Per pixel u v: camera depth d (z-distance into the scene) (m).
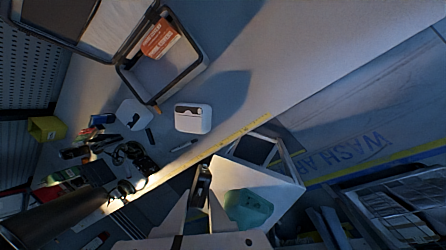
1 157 0.762
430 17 0.208
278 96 0.312
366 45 0.240
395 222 0.757
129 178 0.601
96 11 0.252
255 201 0.531
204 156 0.442
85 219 1.006
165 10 0.279
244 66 0.315
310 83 0.285
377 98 0.905
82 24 0.264
